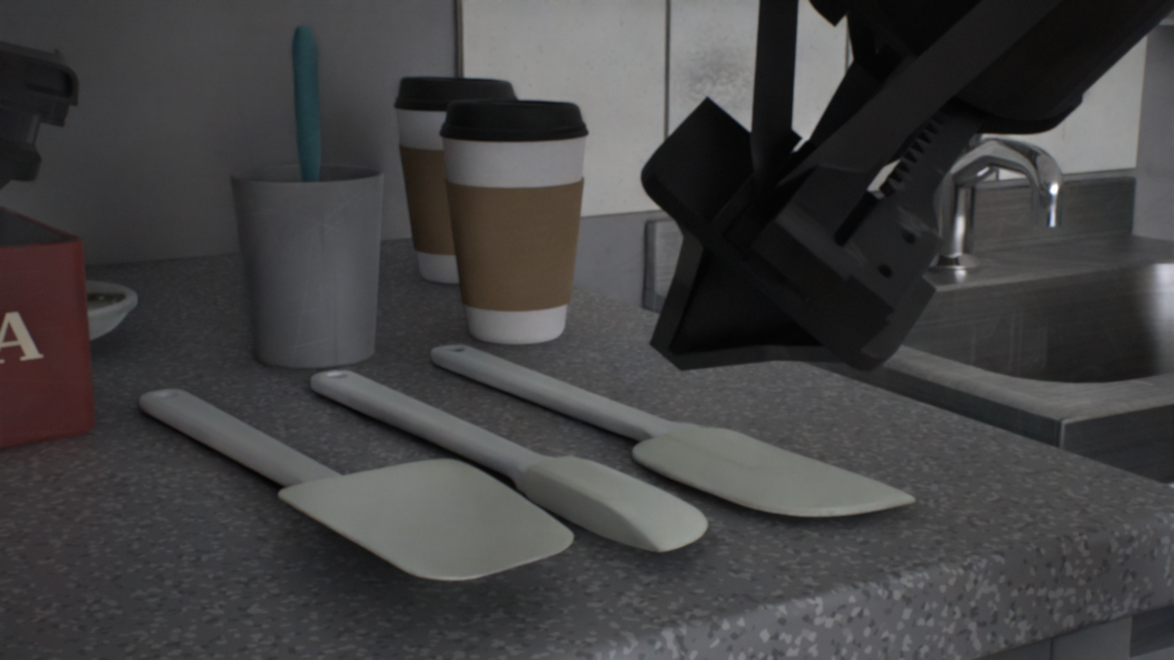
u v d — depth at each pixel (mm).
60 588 449
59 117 427
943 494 530
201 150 943
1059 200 1090
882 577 458
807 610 442
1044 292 1171
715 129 326
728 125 329
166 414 598
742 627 431
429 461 503
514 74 1027
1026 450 578
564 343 736
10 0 875
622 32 1061
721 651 429
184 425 585
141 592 446
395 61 993
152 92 923
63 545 482
